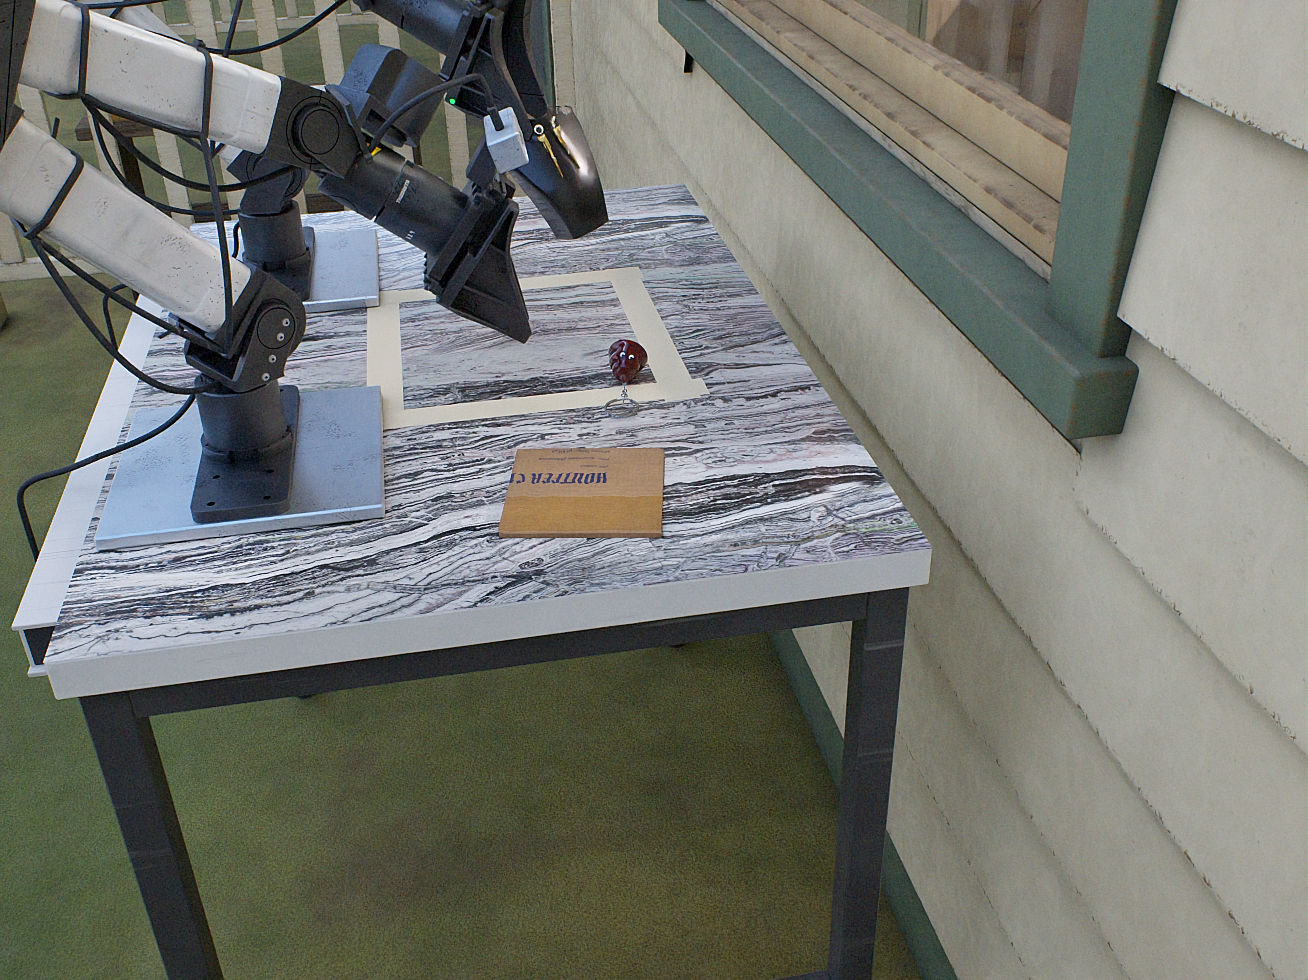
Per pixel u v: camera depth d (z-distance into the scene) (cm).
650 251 144.0
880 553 92.0
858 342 139.2
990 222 107.4
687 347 122.2
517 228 151.4
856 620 98.4
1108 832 96.4
